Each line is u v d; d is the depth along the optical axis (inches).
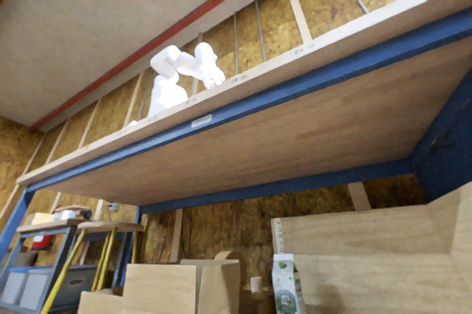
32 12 90.07
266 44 70.12
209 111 20.36
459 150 19.81
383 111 21.05
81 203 89.67
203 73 27.91
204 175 37.96
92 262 68.05
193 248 50.08
